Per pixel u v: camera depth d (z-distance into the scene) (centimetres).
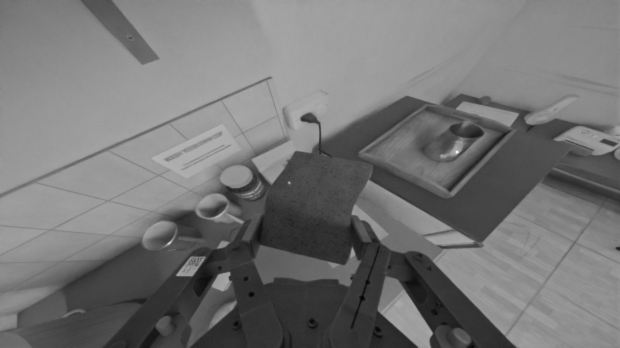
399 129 59.4
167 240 45.6
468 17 63.3
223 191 53.3
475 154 50.4
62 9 17.2
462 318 6.9
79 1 17.4
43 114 21.6
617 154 84.2
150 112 28.0
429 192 46.4
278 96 40.2
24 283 36.6
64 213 30.7
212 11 23.5
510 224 112.3
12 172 23.8
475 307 7.2
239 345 6.3
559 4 78.6
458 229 40.7
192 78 27.8
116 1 18.7
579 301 88.8
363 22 38.7
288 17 29.3
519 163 48.1
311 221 13.4
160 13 21.0
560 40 85.0
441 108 59.4
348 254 12.6
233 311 7.4
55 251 35.2
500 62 103.4
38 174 25.6
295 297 7.9
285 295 8.0
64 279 42.2
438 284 8.3
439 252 38.8
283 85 38.8
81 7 17.7
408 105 67.1
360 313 6.7
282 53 33.3
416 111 60.7
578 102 94.9
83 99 22.6
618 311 85.3
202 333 35.5
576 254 99.7
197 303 9.4
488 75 110.9
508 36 94.5
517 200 42.7
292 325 6.8
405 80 71.3
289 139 53.1
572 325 84.4
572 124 98.7
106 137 27.0
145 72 24.1
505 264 100.9
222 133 37.4
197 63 26.8
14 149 22.3
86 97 22.6
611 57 79.5
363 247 11.4
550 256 100.6
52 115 22.1
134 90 24.8
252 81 34.0
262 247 43.8
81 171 27.5
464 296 7.7
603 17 74.2
